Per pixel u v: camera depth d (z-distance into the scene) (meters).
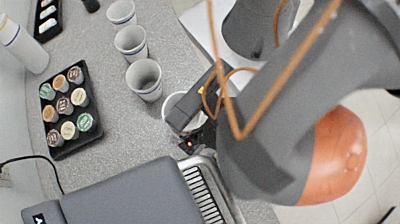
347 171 0.183
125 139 0.592
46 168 0.555
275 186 0.183
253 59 0.726
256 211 0.544
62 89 0.598
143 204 0.260
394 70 0.118
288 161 0.179
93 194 0.260
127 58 0.596
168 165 0.276
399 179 1.410
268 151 0.172
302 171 0.185
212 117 0.329
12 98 0.533
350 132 0.187
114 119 0.607
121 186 0.265
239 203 0.551
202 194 0.516
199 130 0.423
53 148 0.567
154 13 0.715
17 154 0.476
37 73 0.639
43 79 0.641
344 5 0.133
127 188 0.265
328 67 0.141
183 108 0.317
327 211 1.366
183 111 0.316
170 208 0.260
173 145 0.591
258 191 0.186
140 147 0.587
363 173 1.444
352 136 0.186
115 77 0.644
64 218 0.256
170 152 0.586
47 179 0.545
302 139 0.186
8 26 0.405
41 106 0.582
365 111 1.598
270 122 0.170
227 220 0.537
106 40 0.682
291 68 0.146
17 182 0.422
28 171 0.503
